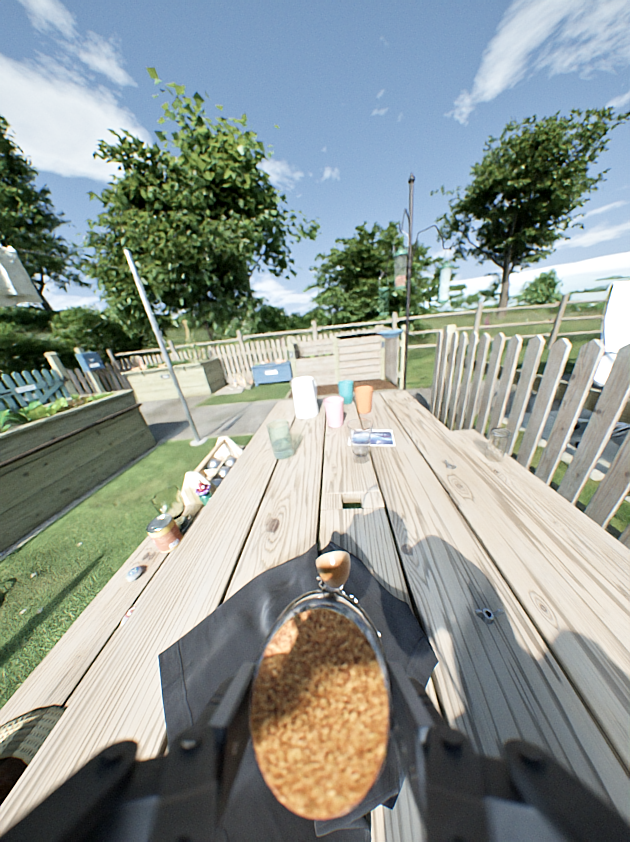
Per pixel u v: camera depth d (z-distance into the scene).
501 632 0.237
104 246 4.461
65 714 0.208
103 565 1.102
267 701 0.069
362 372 3.976
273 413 1.007
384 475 0.520
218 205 13.103
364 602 0.281
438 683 0.210
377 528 0.388
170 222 4.668
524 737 0.169
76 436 1.699
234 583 0.326
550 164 9.961
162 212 4.650
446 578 0.298
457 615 0.258
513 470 0.845
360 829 0.140
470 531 0.359
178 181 4.878
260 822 0.147
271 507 0.465
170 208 4.870
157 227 4.389
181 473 1.849
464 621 0.252
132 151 4.356
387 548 0.351
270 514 0.448
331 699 0.069
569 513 0.638
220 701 0.072
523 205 11.980
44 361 4.737
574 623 0.232
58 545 1.248
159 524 0.669
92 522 1.405
